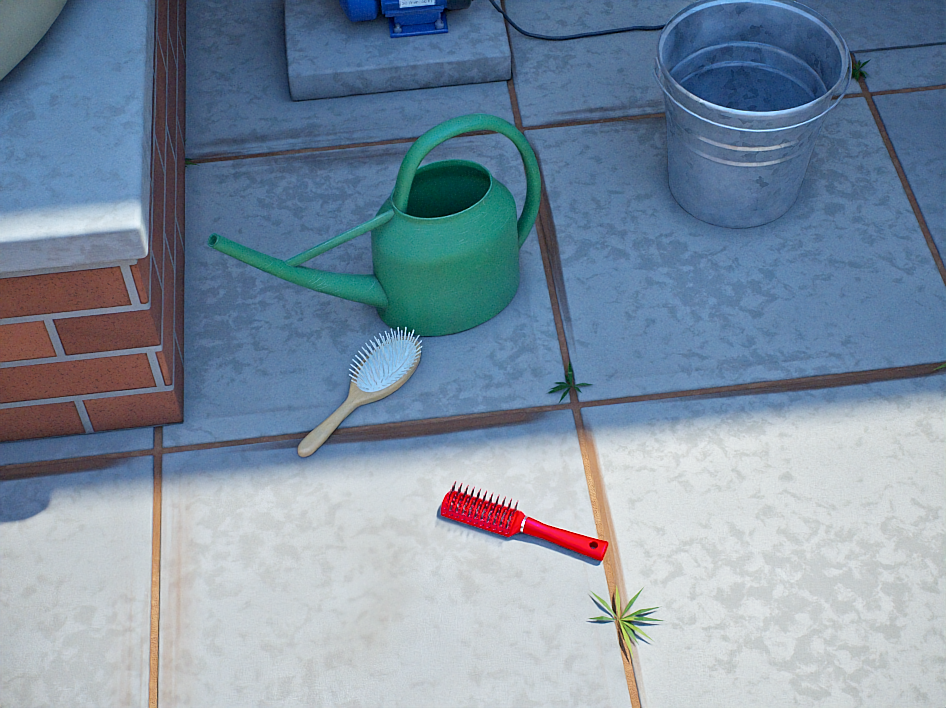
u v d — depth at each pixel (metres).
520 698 1.878
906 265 2.319
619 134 2.523
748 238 2.364
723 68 2.408
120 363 2.045
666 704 1.868
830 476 2.076
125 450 2.138
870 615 1.938
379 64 2.561
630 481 2.080
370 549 2.021
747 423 2.137
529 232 2.281
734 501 2.055
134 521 2.060
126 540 2.041
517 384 2.193
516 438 2.131
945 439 2.111
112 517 2.065
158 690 1.899
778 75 2.394
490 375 2.205
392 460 2.113
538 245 2.368
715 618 1.942
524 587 1.978
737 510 2.045
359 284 2.186
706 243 2.360
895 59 2.626
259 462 2.117
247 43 2.701
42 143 1.924
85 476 2.110
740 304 2.278
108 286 1.928
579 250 2.358
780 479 2.075
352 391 2.173
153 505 2.080
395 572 1.998
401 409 2.169
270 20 2.741
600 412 2.157
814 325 2.248
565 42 2.680
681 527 2.031
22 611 1.975
